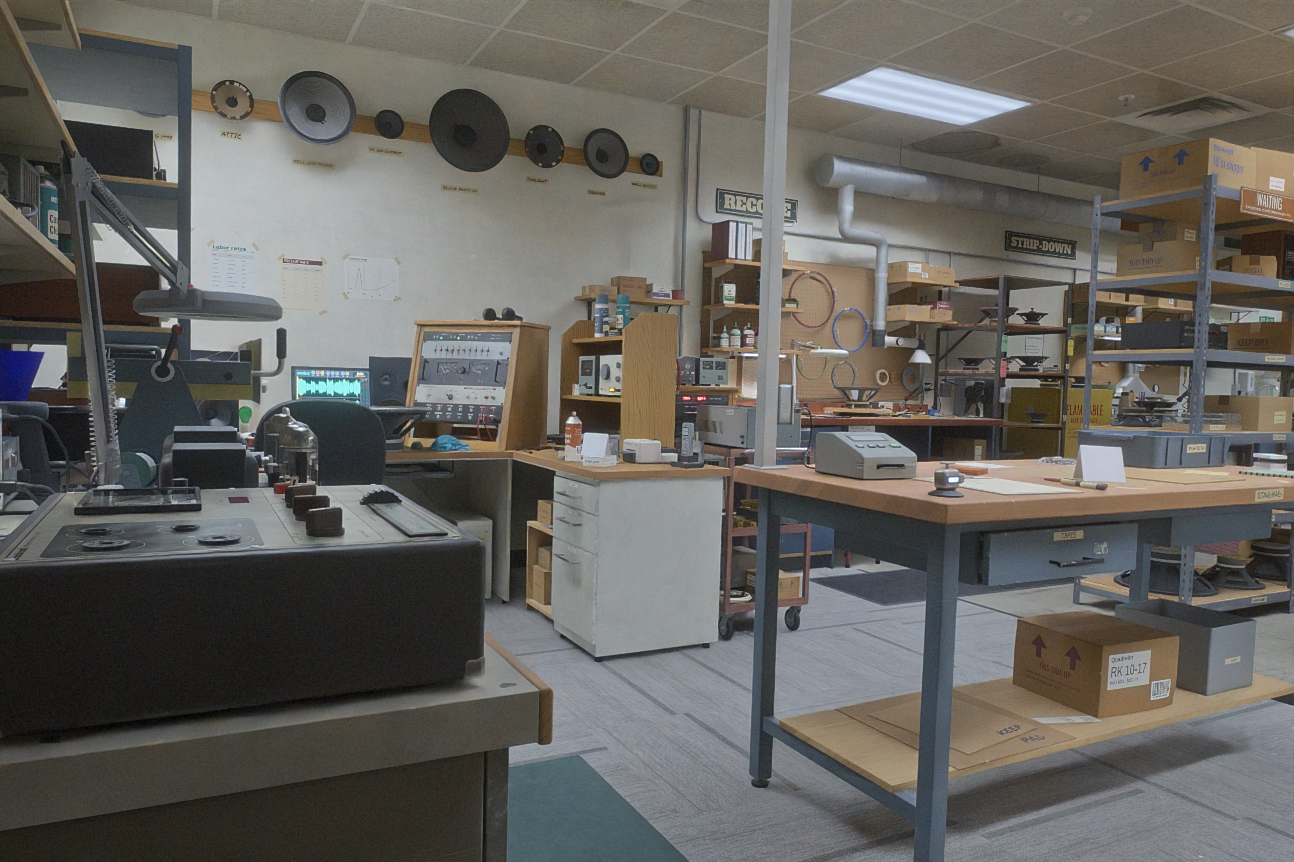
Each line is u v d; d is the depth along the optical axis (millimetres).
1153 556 4436
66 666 517
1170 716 2406
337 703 596
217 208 4321
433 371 4385
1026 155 6302
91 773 509
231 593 555
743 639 3806
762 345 2357
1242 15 3894
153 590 536
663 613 3536
